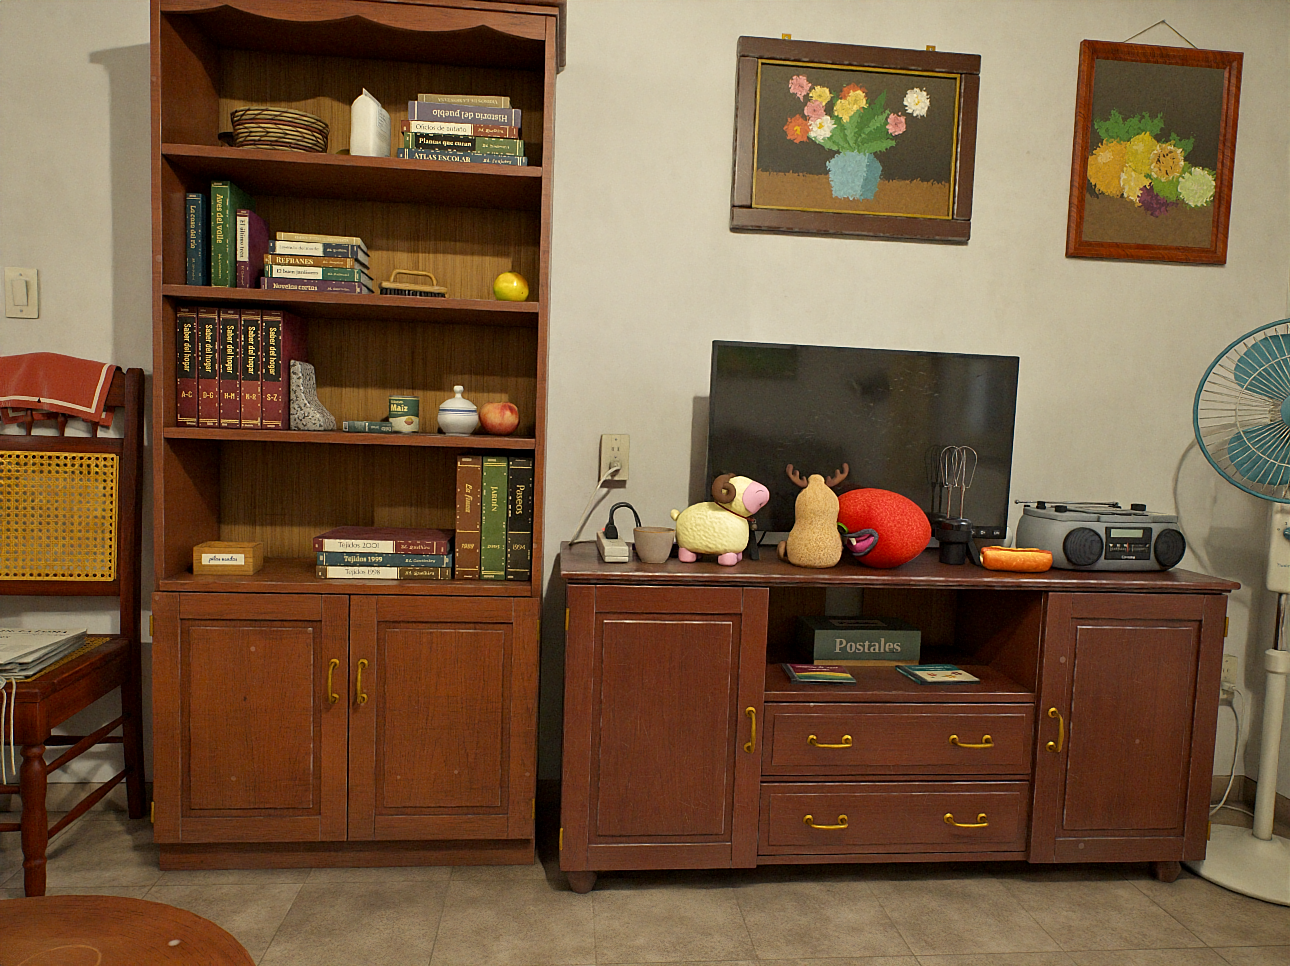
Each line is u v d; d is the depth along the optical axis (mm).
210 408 1861
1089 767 1896
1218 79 2279
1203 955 1706
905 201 2222
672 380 2213
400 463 2143
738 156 2153
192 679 1825
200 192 1949
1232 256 2333
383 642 1864
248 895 1800
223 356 1855
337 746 1864
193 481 1954
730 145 2181
